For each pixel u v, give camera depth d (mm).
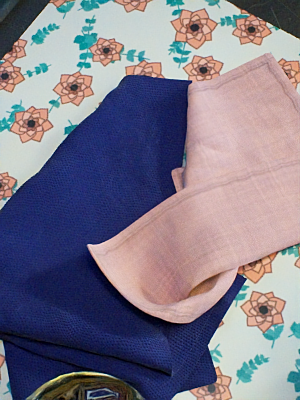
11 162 655
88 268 613
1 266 608
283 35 686
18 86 679
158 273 609
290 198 625
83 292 599
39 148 659
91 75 680
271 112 659
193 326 599
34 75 682
